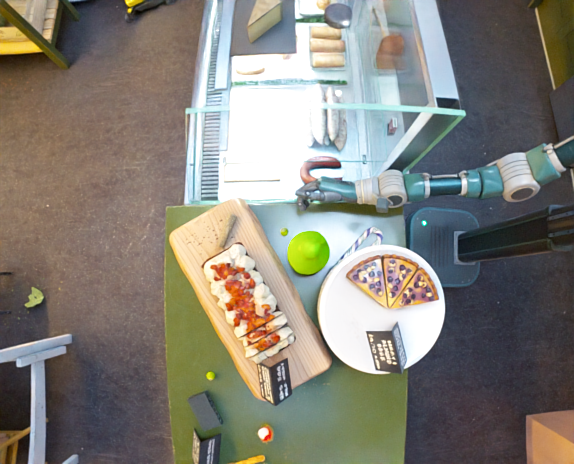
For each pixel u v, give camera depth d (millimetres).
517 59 1976
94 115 1898
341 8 800
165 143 1868
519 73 1960
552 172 612
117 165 1851
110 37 1983
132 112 1898
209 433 809
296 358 802
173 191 1829
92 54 1965
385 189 757
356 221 887
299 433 811
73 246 1785
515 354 1709
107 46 1972
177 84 1922
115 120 1891
